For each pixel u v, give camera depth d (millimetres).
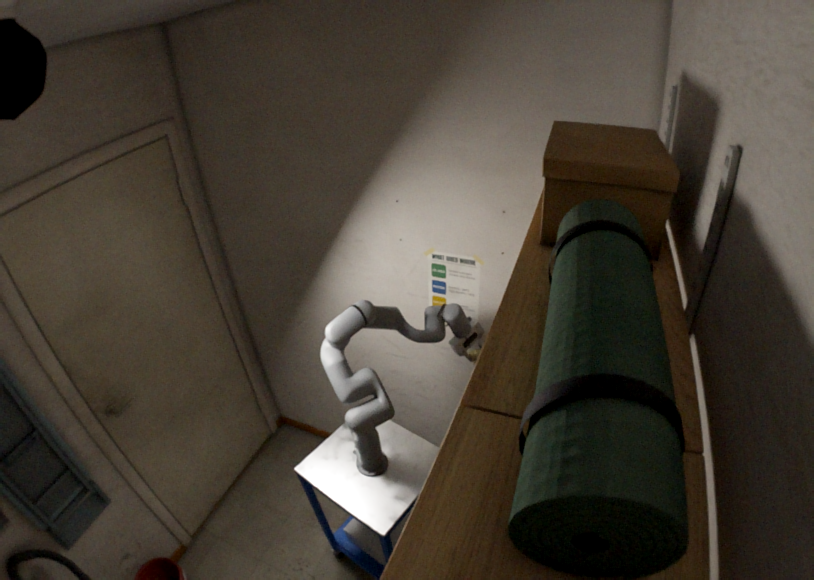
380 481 1565
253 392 2587
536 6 1073
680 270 731
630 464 269
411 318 1910
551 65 1151
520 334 607
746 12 412
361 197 1668
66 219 1366
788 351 293
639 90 1087
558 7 1052
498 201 1459
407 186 1565
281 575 2010
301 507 2354
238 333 2375
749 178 424
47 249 1313
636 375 338
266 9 1371
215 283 2157
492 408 503
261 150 1729
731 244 472
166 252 1843
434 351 1964
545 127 1260
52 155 1267
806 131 285
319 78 1455
